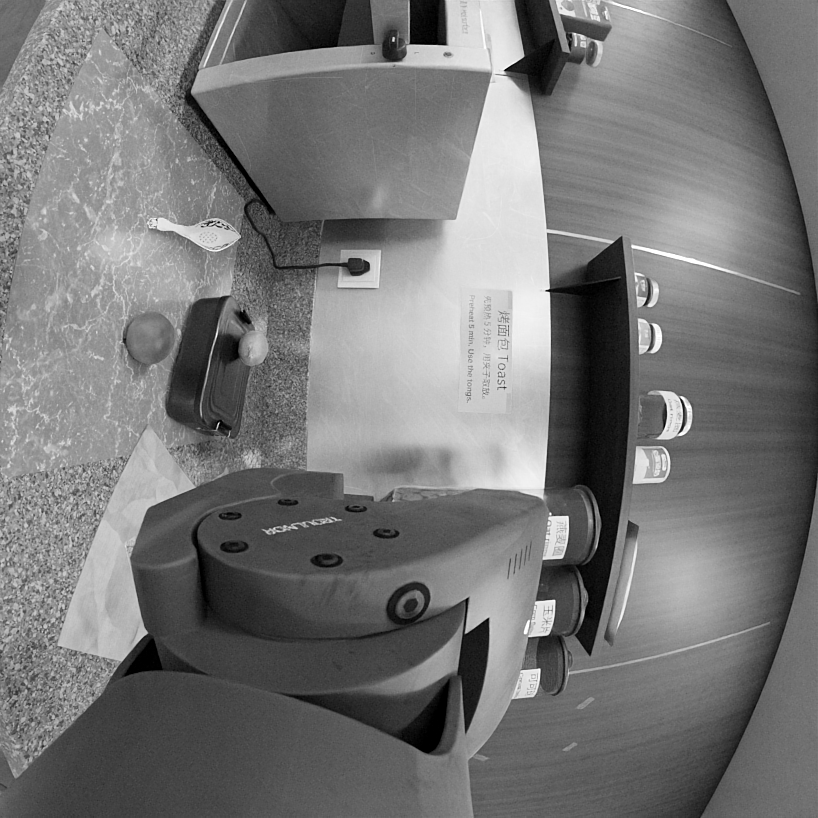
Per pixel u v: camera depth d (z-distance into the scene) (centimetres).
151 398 38.4
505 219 76.6
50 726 16.9
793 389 76.8
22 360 19.7
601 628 59.9
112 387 31.3
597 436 72.1
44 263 20.6
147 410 37.7
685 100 77.2
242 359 48.4
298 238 75.7
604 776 76.9
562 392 77.4
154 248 35.6
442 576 6.1
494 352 76.4
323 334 76.9
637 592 77.1
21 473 19.6
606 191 77.4
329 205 64.1
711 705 76.6
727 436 77.0
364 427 76.7
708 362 77.1
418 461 76.7
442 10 35.6
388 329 76.8
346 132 42.7
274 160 48.1
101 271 27.7
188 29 28.7
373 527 7.3
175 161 35.4
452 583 6.2
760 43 71.3
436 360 76.7
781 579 76.6
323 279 76.9
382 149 47.0
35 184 17.7
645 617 77.0
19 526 19.0
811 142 66.2
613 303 65.6
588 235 77.4
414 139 44.5
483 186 76.7
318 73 31.1
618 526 60.0
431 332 76.7
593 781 76.9
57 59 15.5
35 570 19.8
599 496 68.8
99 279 27.6
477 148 76.7
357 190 59.0
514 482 76.5
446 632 5.6
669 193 77.2
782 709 66.1
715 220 77.1
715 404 77.0
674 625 76.9
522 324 76.6
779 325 76.9
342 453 76.8
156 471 39.4
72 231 22.9
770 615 76.6
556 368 77.4
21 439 19.8
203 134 39.8
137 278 33.5
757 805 58.8
